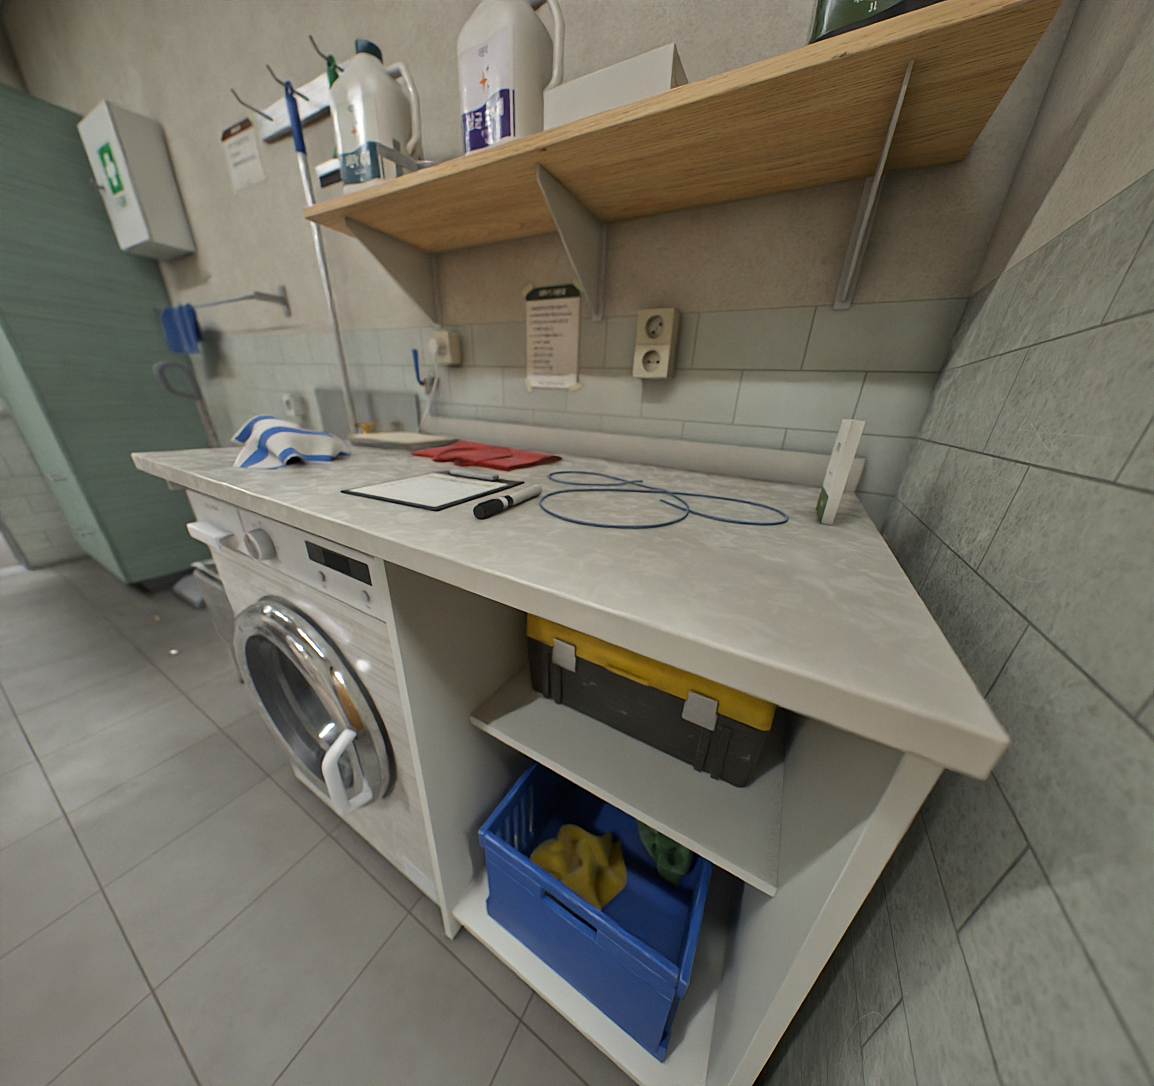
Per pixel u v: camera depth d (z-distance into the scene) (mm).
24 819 905
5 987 658
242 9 1000
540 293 847
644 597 267
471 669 605
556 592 268
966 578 356
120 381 1637
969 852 263
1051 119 424
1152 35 290
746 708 477
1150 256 239
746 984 454
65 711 1198
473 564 304
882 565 348
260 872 831
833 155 508
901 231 552
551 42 604
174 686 1318
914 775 216
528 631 633
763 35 557
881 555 372
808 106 429
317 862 854
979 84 388
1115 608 202
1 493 1906
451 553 322
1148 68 285
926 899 295
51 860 832
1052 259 349
